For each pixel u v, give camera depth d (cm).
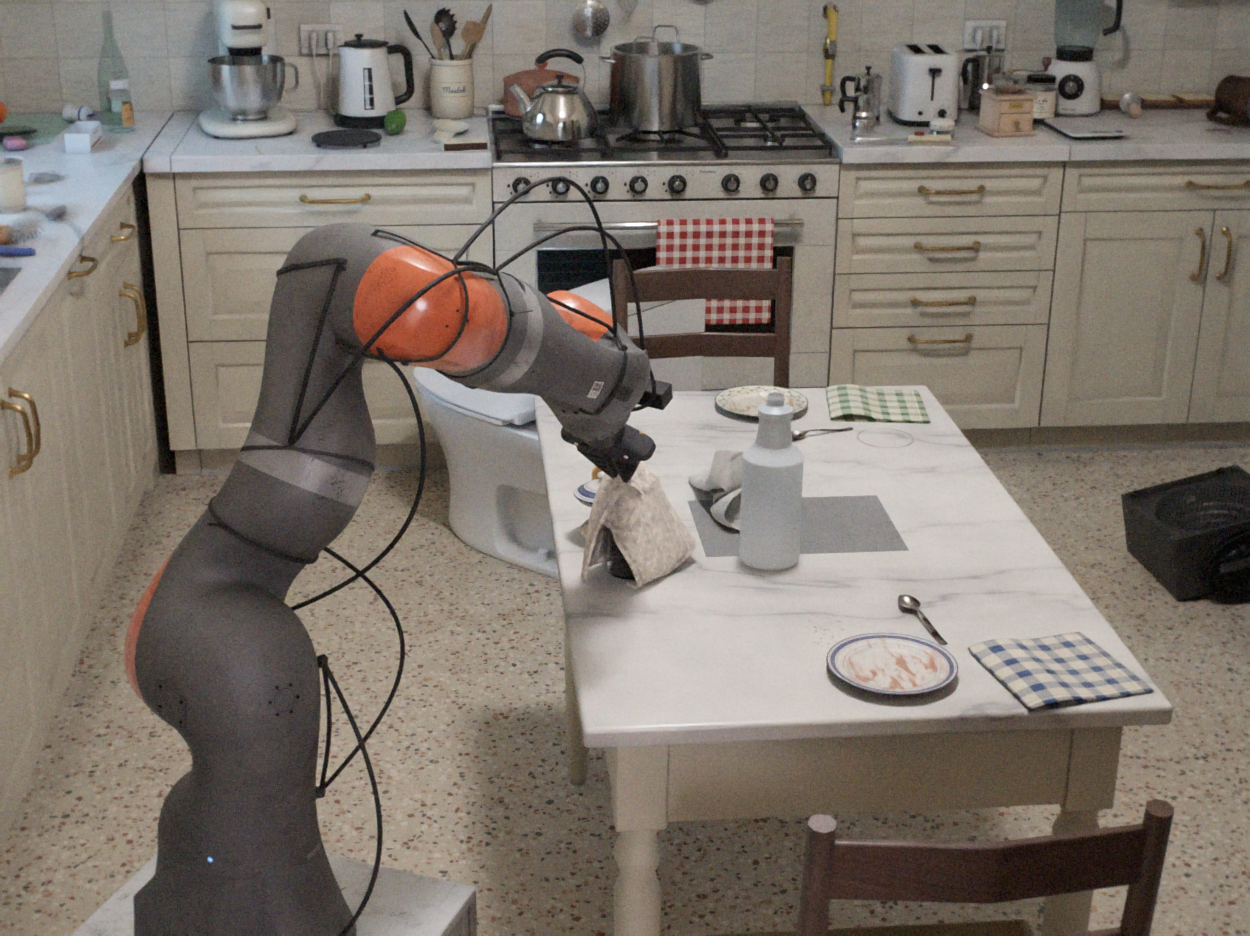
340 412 185.1
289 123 474.5
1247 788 344.5
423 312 181.3
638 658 229.4
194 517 463.2
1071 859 173.4
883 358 489.0
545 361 206.5
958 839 327.8
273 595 188.3
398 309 177.3
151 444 466.2
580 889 312.7
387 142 466.7
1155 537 424.5
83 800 338.2
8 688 312.4
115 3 494.2
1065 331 490.3
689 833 329.2
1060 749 224.7
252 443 185.1
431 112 505.8
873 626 238.2
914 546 262.3
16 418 322.9
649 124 476.9
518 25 506.0
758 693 221.0
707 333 366.0
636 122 477.7
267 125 470.2
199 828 187.0
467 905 210.8
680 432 305.7
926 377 491.7
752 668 227.1
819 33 514.4
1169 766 351.9
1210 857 322.9
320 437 183.3
